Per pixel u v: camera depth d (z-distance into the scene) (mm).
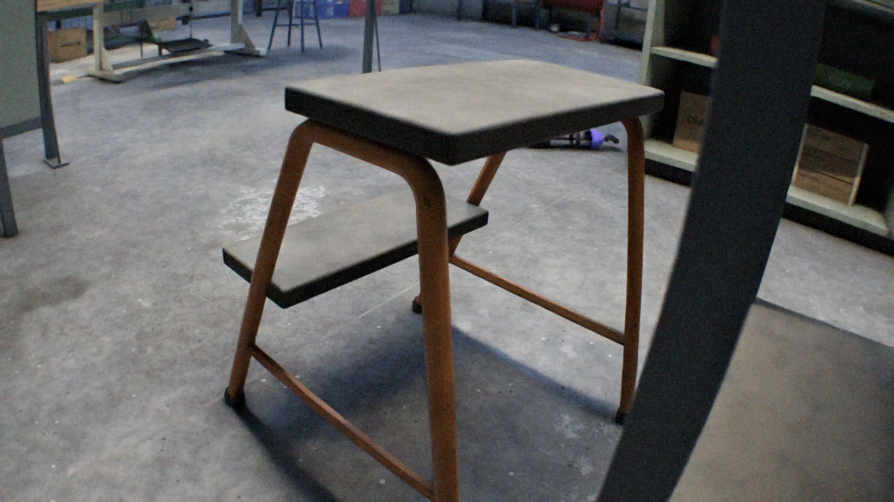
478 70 617
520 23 7224
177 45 3118
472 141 395
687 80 2185
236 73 2974
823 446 459
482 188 850
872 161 1824
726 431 484
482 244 1304
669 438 239
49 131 1561
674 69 2047
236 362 709
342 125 449
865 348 615
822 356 598
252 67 3155
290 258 675
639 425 246
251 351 676
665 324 225
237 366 712
